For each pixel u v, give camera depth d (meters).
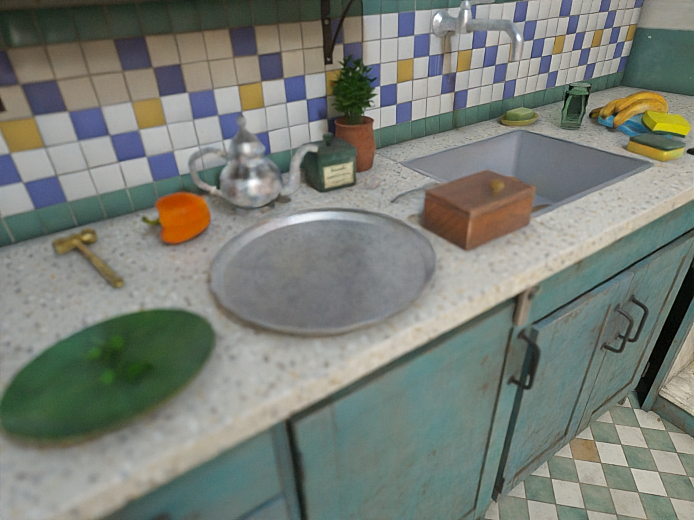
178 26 0.772
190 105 0.839
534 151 1.201
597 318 0.961
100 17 0.707
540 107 1.408
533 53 1.292
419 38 1.057
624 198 0.830
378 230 0.755
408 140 1.180
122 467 0.403
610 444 1.346
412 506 0.844
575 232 0.730
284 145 0.980
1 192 0.734
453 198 0.695
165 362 0.507
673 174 0.916
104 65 0.736
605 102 1.428
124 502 0.409
